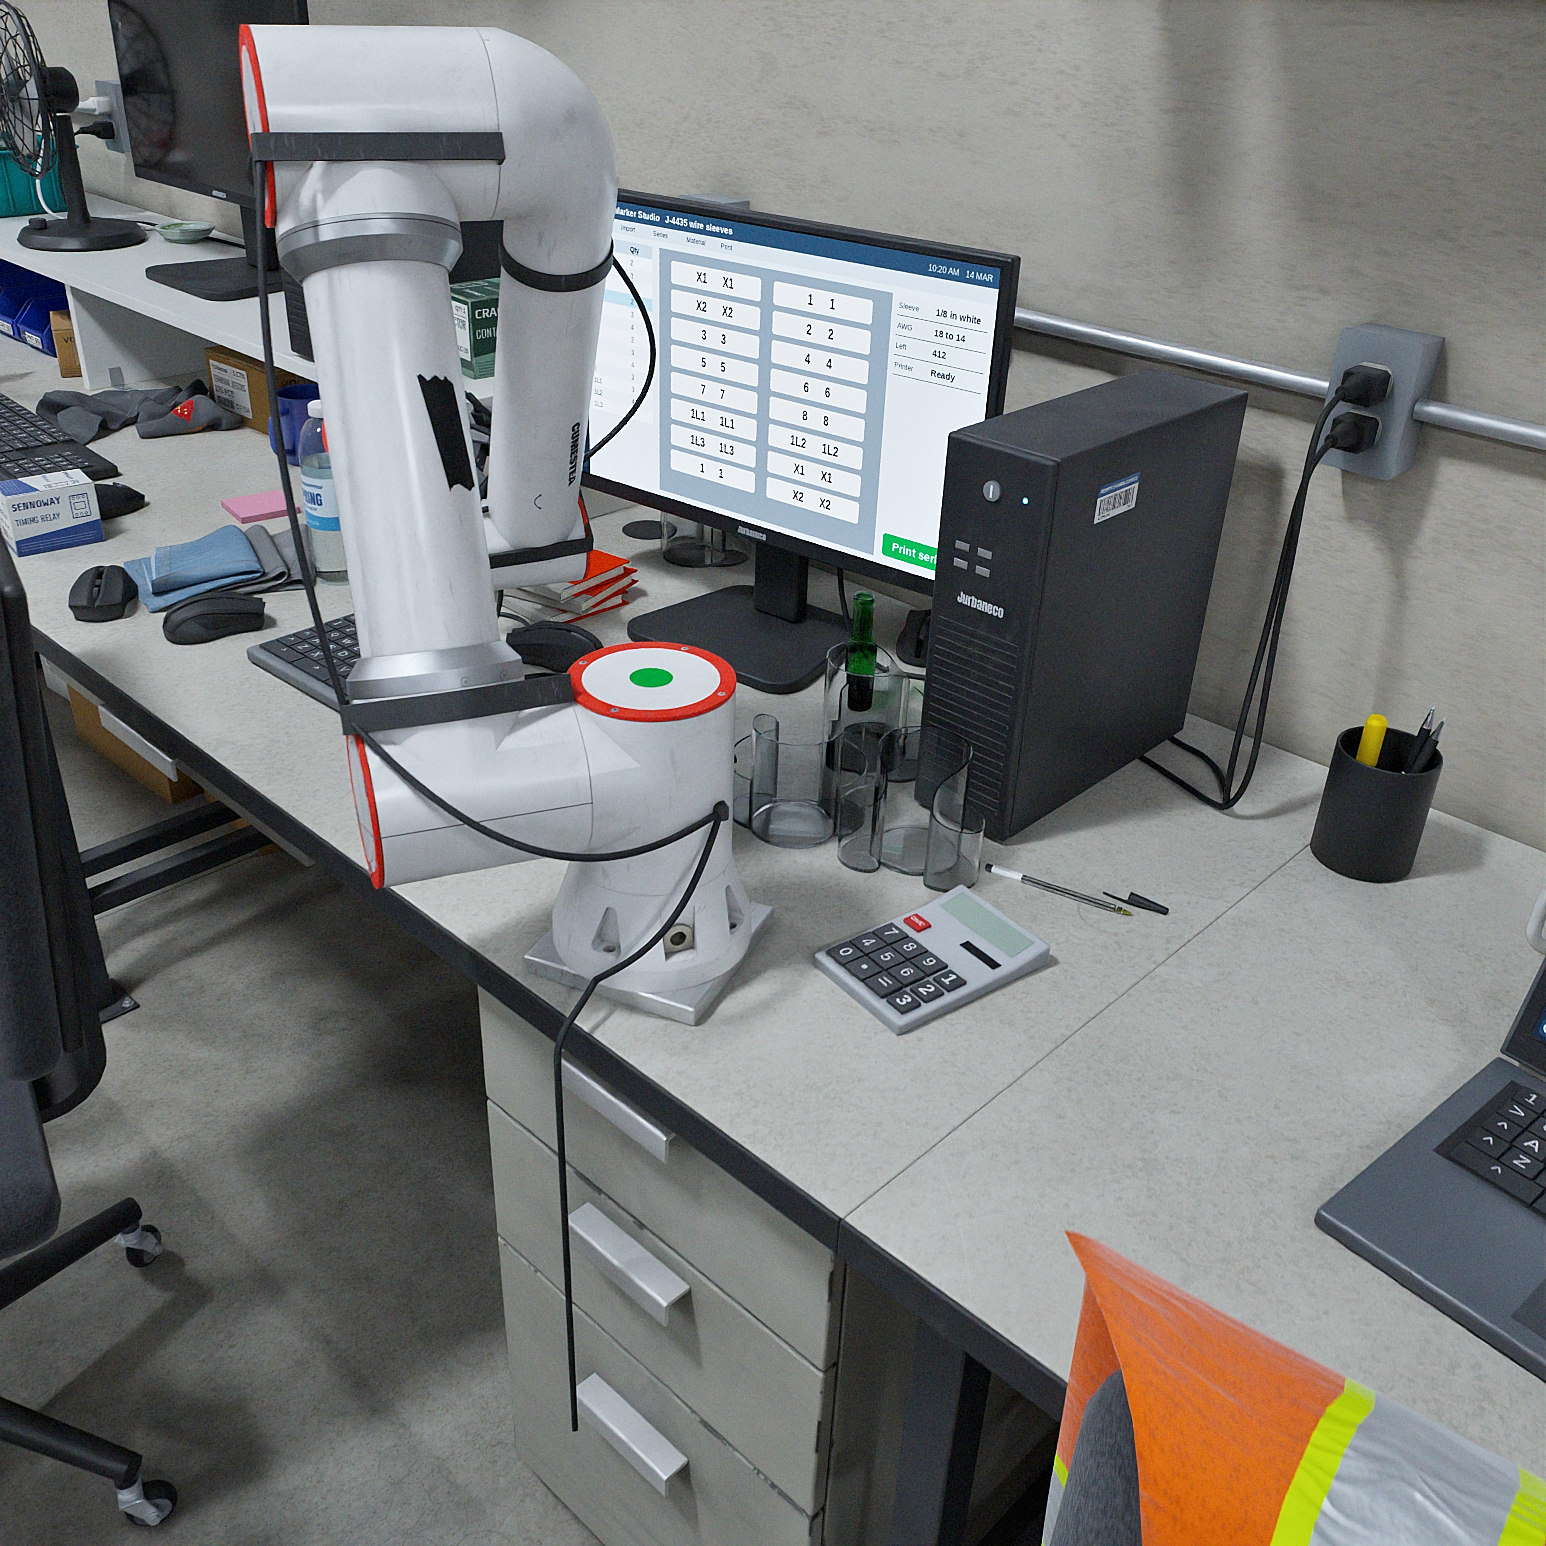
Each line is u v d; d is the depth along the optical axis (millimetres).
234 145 2050
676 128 1711
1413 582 1286
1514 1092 983
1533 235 1128
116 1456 1420
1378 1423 444
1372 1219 881
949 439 1144
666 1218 1107
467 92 896
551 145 930
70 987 1189
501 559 1239
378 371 905
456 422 935
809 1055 1016
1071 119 1363
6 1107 1312
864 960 1087
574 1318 1283
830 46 1522
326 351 913
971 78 1421
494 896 1168
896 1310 1078
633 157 1776
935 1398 967
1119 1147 949
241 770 1324
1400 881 1232
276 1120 1977
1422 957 1140
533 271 1025
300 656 1484
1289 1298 847
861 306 1350
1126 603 1253
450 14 1921
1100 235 1382
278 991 2212
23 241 2350
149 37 2113
